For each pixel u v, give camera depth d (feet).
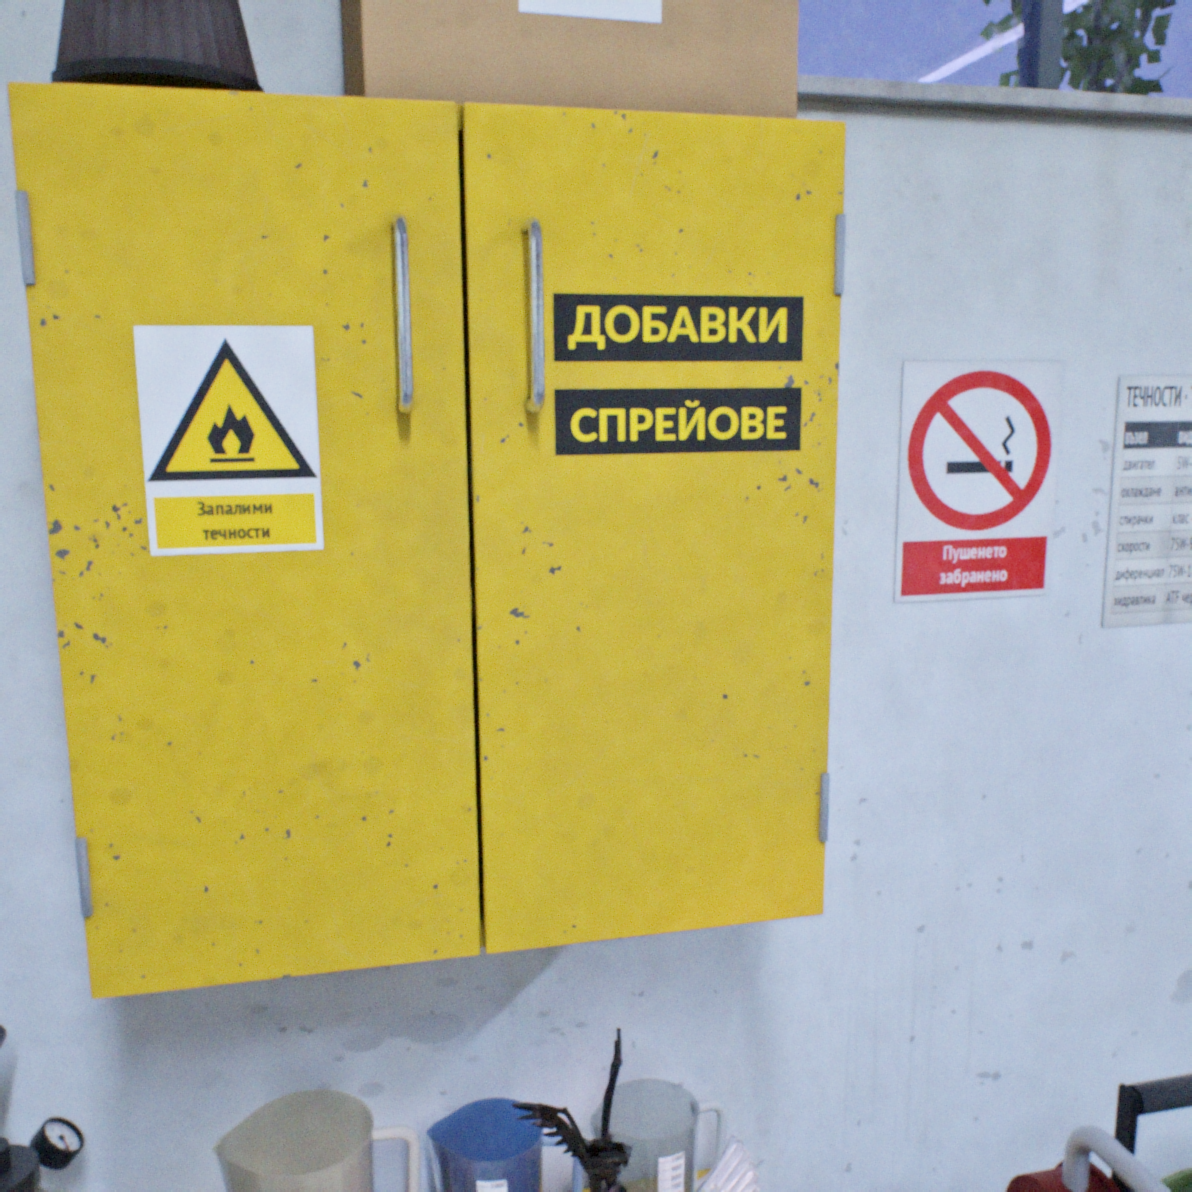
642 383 2.813
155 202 2.498
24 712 3.565
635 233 2.747
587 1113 4.258
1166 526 4.392
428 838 2.886
